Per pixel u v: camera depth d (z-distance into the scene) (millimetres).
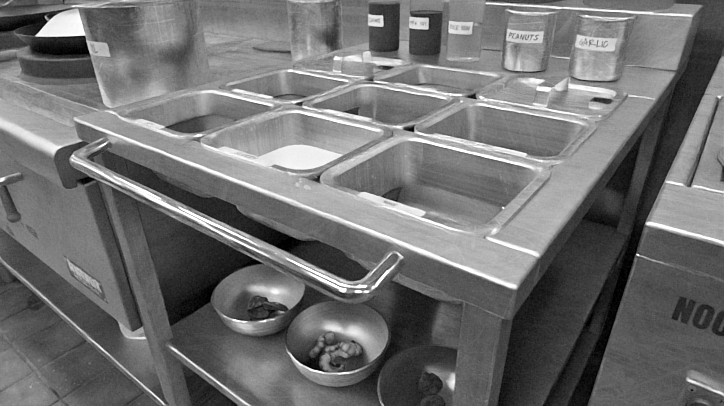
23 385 1302
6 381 1315
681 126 1047
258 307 840
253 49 1440
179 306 1257
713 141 481
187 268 909
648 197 1147
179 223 866
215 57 1344
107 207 749
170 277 883
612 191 1193
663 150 1087
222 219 945
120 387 1294
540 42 771
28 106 1143
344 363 737
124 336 1205
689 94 1015
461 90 809
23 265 1485
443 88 822
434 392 678
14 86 1150
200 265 933
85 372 1341
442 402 651
